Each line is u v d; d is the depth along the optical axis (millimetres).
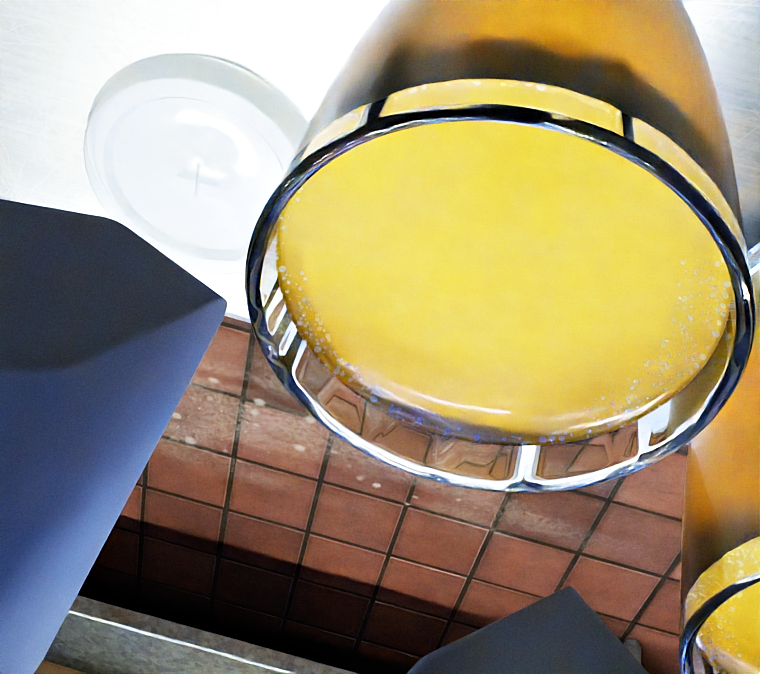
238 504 1938
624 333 182
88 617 1797
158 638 1798
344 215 176
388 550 1949
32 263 74
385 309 188
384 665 2222
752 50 257
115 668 1900
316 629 2176
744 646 236
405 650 2166
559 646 73
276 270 185
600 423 197
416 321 189
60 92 303
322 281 187
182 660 1834
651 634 1967
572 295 178
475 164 164
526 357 190
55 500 83
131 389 81
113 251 83
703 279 171
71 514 90
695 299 174
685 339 180
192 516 1990
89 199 328
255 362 1676
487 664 66
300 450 1802
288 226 180
